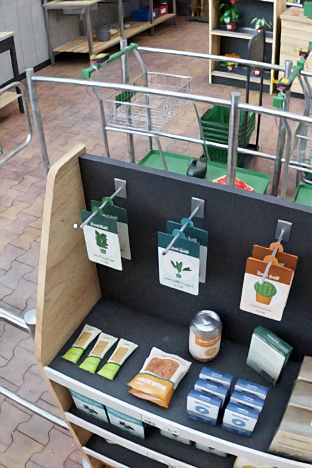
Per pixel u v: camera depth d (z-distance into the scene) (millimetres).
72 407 1097
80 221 915
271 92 4371
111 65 5259
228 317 928
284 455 740
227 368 920
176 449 994
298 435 673
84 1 4690
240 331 939
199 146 3553
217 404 759
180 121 3920
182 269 770
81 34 5867
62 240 871
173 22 7052
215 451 960
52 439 1715
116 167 812
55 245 853
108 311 1059
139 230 888
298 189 2685
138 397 875
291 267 701
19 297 2369
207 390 786
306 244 721
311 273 753
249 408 748
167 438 1020
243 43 4461
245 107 1932
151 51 2673
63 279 913
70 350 958
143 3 7099
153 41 6070
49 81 2342
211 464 955
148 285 984
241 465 896
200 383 797
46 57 5371
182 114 4034
